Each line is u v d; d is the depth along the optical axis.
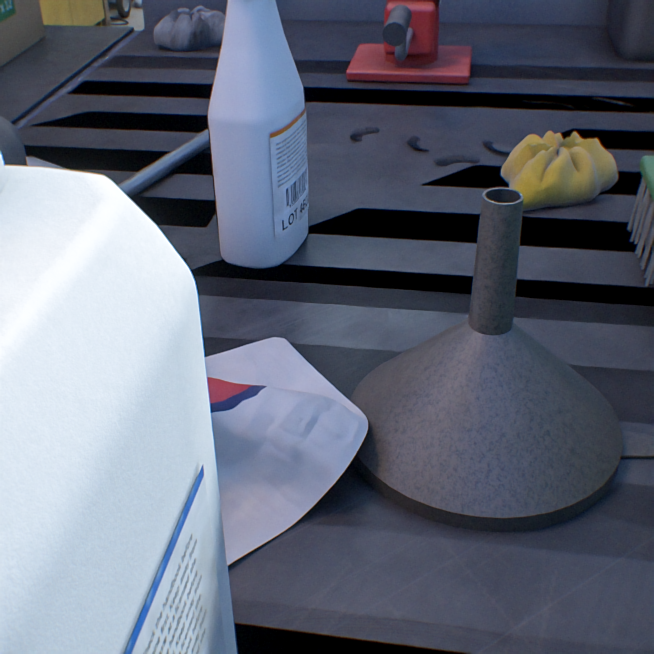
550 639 0.404
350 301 0.656
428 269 0.693
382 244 0.730
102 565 0.194
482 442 0.463
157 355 0.222
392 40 0.876
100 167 0.883
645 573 0.434
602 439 0.487
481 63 1.139
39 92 1.132
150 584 0.228
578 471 0.468
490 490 0.458
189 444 0.254
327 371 0.583
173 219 0.780
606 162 0.794
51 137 0.957
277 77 0.640
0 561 0.156
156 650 0.234
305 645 0.404
